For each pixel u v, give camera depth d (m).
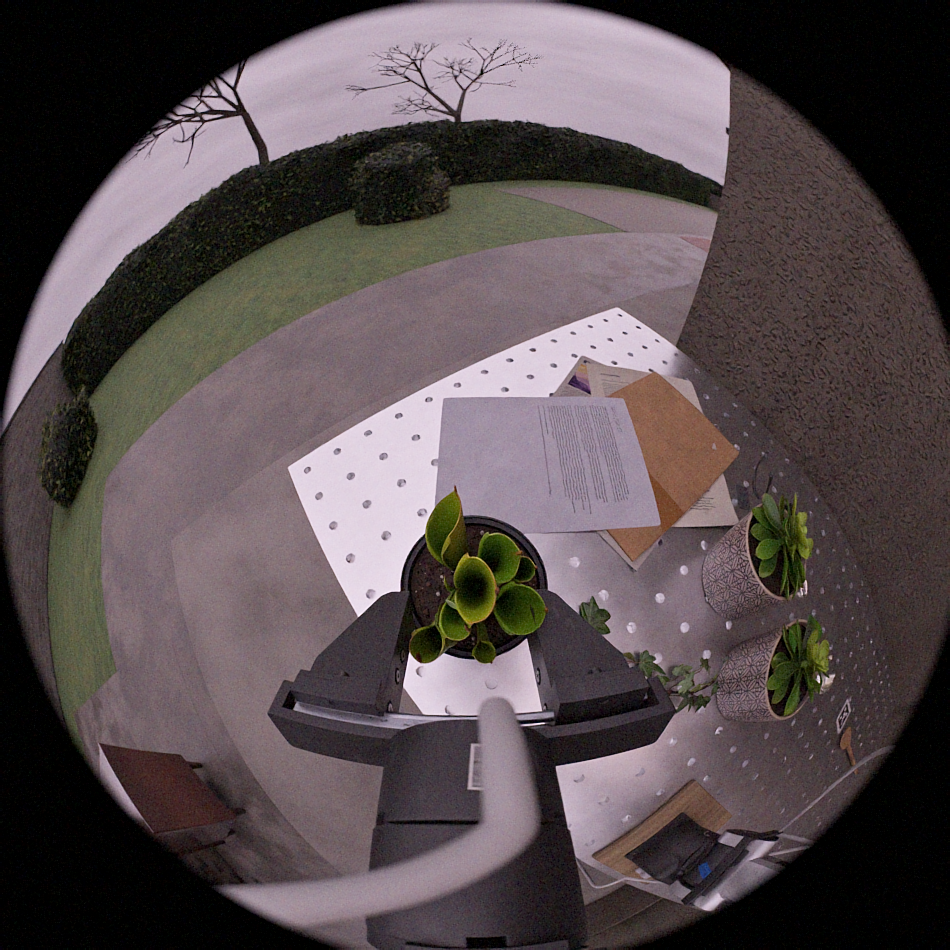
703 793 0.199
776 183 0.184
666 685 0.303
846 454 0.376
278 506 1.294
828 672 0.246
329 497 0.429
